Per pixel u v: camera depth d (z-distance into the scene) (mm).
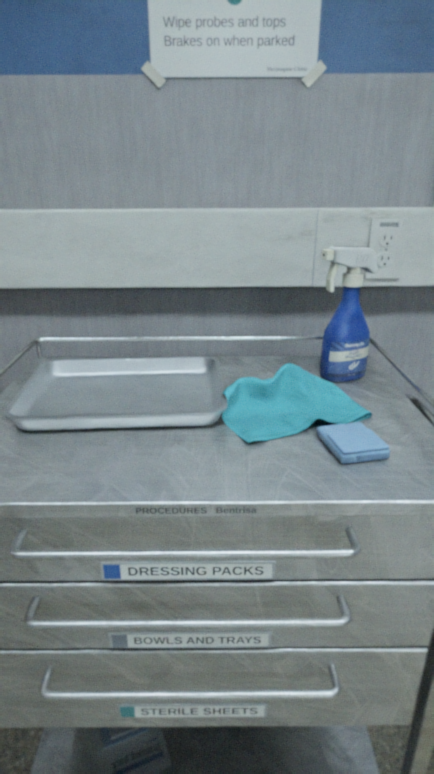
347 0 843
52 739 940
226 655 635
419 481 563
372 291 1040
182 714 677
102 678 651
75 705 672
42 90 894
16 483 563
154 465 597
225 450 629
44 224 937
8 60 875
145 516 535
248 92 896
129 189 960
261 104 903
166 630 617
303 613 606
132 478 571
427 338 1081
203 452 625
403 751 1124
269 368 899
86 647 628
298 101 902
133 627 558
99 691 610
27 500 533
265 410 734
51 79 887
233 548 566
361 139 927
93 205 971
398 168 947
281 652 633
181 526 553
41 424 665
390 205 973
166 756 910
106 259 963
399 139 927
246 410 732
